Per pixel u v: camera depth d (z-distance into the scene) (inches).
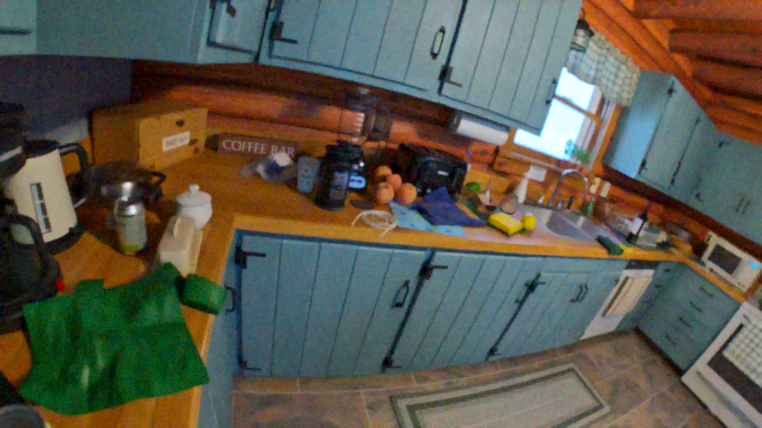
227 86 47.77
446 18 39.14
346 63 39.27
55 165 17.21
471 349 58.56
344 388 54.84
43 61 20.36
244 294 38.74
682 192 78.70
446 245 42.13
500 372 66.80
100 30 12.04
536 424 53.43
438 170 50.57
